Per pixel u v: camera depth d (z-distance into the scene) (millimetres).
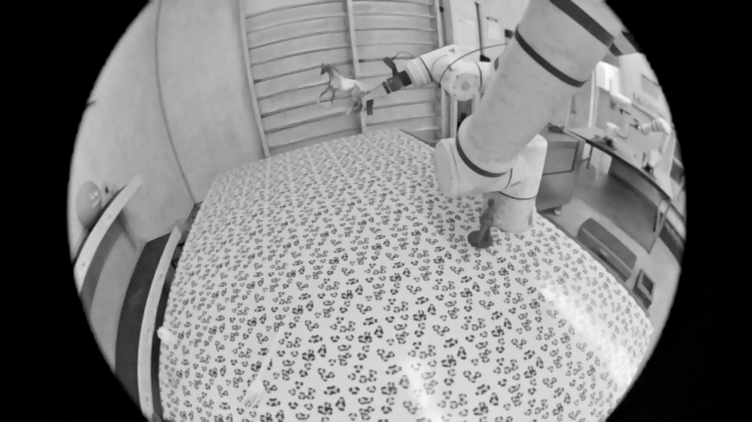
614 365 221
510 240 640
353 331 469
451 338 429
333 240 723
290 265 647
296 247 709
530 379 307
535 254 578
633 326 265
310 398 340
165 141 1341
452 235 691
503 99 320
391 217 793
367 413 315
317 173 1139
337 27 1556
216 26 1130
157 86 1113
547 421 210
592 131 2047
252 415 289
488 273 556
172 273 1149
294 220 830
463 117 2356
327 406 327
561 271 507
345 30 1495
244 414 286
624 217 1661
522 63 242
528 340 382
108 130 547
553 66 201
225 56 1325
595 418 134
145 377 279
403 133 1546
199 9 936
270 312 514
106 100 448
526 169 559
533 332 393
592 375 241
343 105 1962
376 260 640
